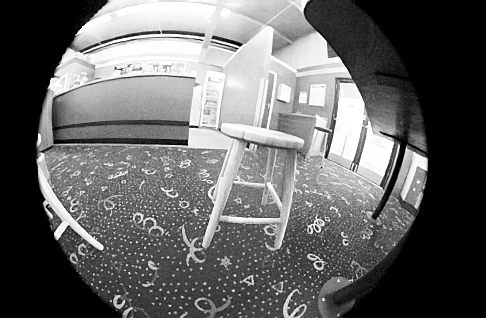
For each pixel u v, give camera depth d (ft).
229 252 1.200
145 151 3.894
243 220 1.185
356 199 2.413
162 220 1.450
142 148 4.133
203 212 1.840
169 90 4.199
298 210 2.123
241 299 0.587
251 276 0.880
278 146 0.894
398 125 0.547
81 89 1.897
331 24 0.228
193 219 1.645
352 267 0.560
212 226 1.157
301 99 9.771
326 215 1.909
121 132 3.882
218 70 12.474
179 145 5.343
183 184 2.506
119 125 3.741
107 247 0.599
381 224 1.020
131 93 3.533
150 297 0.358
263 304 0.508
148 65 9.066
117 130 3.760
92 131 3.055
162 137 4.771
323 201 2.436
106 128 3.447
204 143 6.399
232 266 1.005
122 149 3.591
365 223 1.336
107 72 6.779
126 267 0.539
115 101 3.286
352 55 0.363
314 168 5.073
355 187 3.289
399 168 0.811
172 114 4.615
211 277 0.828
